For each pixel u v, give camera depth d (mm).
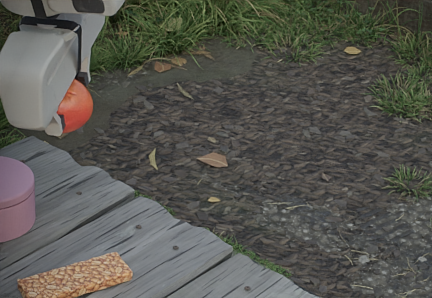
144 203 1579
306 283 2830
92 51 3585
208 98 3478
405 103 3534
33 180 1493
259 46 3762
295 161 3251
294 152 3287
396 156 3316
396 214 3090
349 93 3575
